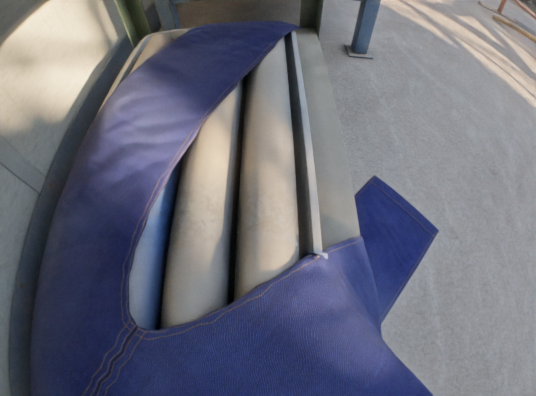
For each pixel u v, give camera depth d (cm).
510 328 30.4
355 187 44.3
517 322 30.6
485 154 47.7
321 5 41.5
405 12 81.9
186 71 32.1
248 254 21.4
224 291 21.5
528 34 74.5
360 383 15.3
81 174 25.0
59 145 38.4
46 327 17.4
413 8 85.3
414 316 33.8
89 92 45.2
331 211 29.3
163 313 19.6
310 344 16.7
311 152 27.7
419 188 43.9
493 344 29.7
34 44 27.5
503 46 78.5
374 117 52.2
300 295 18.9
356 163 46.6
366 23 54.5
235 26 37.8
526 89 62.8
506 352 28.5
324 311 18.3
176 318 18.6
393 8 82.9
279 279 19.6
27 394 21.7
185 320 18.5
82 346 16.4
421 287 35.8
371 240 39.5
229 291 25.4
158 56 34.5
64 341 16.6
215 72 31.5
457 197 42.9
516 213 40.6
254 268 20.5
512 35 90.1
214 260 21.5
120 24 52.4
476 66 65.5
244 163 26.4
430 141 49.2
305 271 20.6
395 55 64.4
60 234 22.0
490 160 46.9
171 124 27.5
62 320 17.5
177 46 35.5
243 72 31.4
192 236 21.7
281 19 74.0
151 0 65.9
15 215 28.4
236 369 16.3
